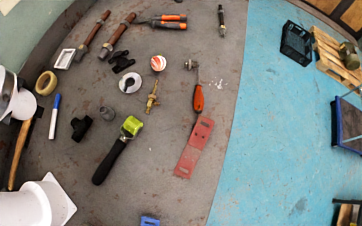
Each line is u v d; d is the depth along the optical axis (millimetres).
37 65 384
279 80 1521
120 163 354
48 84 405
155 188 342
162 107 406
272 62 1593
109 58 445
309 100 1479
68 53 441
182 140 383
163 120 395
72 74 421
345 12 1889
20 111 157
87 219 298
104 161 326
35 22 330
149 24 500
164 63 412
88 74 424
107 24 494
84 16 509
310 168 1236
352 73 1561
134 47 463
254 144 1285
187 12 532
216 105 418
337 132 1247
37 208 209
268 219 1076
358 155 1304
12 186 260
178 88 426
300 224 1052
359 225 655
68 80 413
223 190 1150
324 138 1347
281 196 1145
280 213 1093
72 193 315
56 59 436
